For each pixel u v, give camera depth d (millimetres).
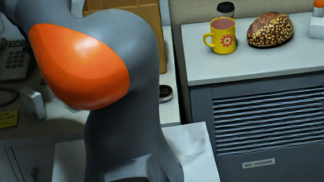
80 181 1179
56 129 1393
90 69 884
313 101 1770
